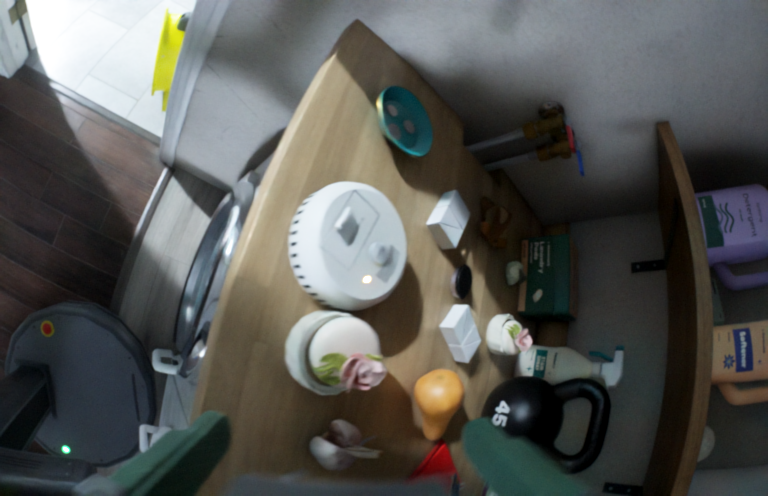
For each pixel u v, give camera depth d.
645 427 0.397
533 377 0.468
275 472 0.226
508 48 0.362
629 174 0.501
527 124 0.459
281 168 0.277
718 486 0.131
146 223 0.918
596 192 0.604
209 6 0.351
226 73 0.526
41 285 0.596
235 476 0.199
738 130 0.238
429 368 0.393
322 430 0.270
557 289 0.561
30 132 0.554
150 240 0.928
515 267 0.575
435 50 0.407
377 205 0.302
